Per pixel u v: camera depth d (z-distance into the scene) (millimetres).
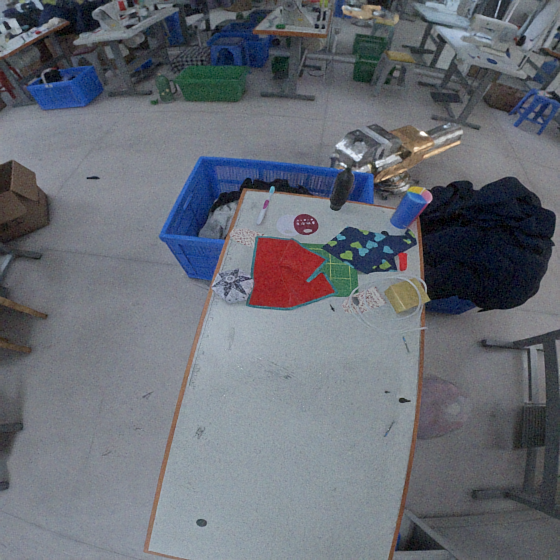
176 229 1258
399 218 819
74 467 1134
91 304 1527
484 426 1241
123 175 1976
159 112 2365
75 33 2416
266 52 2815
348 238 838
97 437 1213
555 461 865
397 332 711
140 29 1916
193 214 1423
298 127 2233
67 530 977
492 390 1325
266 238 827
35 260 1653
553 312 1522
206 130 2211
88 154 2107
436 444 1213
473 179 2018
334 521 512
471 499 1070
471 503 1060
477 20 1555
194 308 1528
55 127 2337
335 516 518
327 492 545
